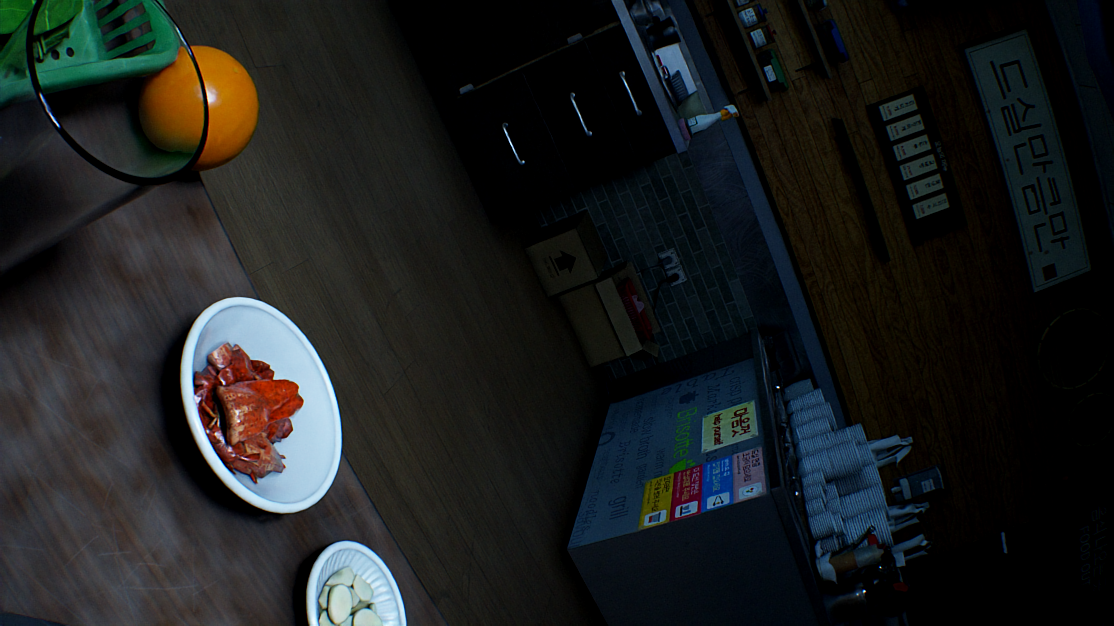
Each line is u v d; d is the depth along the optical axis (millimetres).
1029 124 3107
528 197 2972
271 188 1756
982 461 3716
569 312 3621
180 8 1589
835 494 2965
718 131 3449
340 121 2190
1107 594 3885
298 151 1922
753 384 3147
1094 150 3014
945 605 7815
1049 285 3336
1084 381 3426
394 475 1841
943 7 3025
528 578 2308
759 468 2506
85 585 284
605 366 3950
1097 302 3317
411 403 2041
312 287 1790
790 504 2394
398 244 2287
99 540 302
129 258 381
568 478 2924
